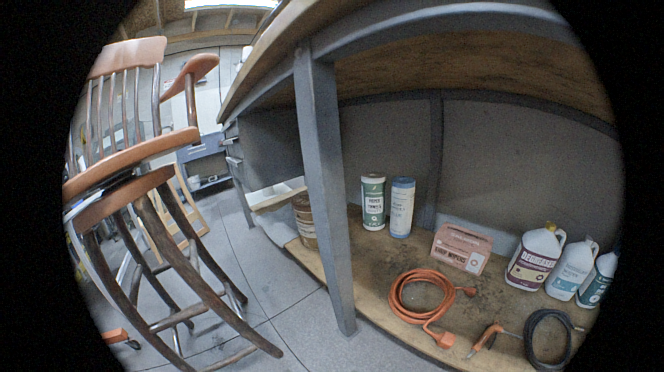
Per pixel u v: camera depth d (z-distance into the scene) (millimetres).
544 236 303
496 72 246
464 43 169
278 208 1204
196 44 1449
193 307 262
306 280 811
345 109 1102
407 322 410
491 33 111
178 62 1376
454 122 657
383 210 852
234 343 445
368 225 882
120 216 220
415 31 117
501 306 346
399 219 761
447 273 555
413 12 92
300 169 926
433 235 783
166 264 371
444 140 724
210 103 2064
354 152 1181
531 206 476
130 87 872
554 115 287
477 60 220
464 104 589
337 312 457
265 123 727
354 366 403
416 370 349
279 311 632
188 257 435
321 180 274
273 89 335
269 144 770
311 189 304
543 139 365
